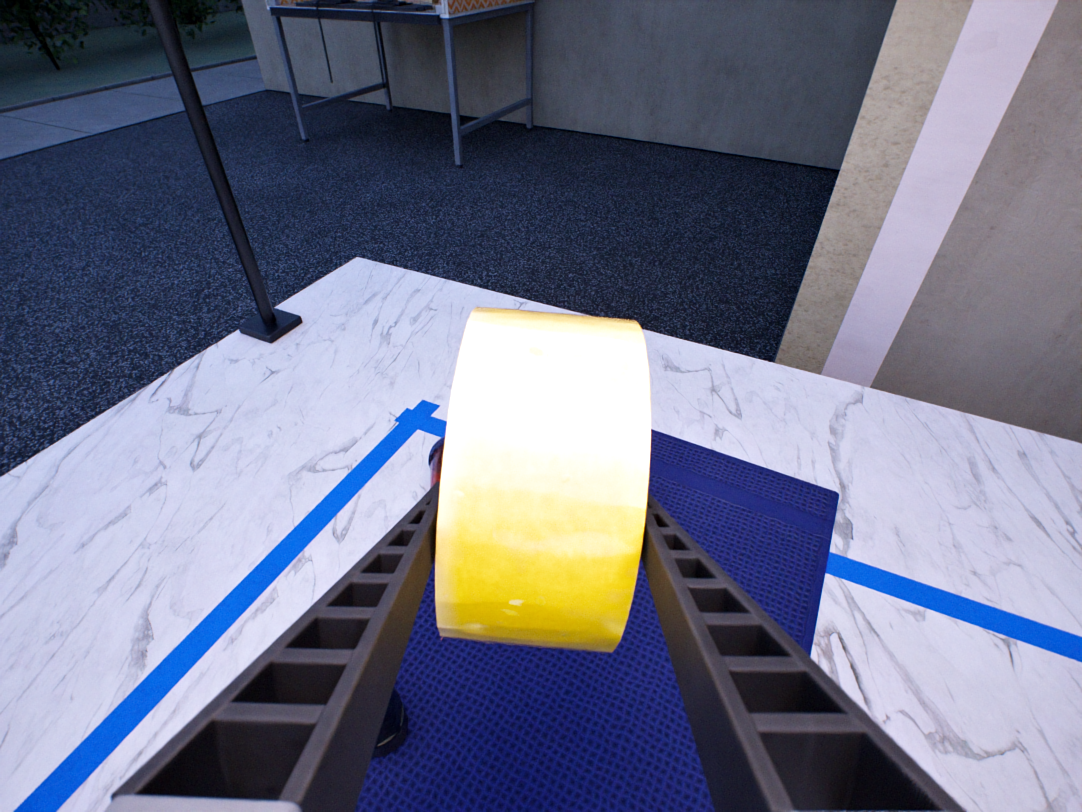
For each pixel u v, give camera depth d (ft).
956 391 2.737
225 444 1.964
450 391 2.183
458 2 9.698
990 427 2.016
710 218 9.387
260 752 0.238
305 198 10.161
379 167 11.450
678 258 8.256
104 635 1.429
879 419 2.051
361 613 0.311
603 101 12.587
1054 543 1.632
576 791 1.163
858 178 2.416
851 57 10.040
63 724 1.265
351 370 2.289
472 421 0.432
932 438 1.974
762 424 2.033
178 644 1.411
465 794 1.160
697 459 1.891
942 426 2.021
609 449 0.429
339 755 0.233
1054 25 1.867
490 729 1.256
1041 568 1.568
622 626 0.461
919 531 1.670
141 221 9.434
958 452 1.921
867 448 1.938
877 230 2.498
